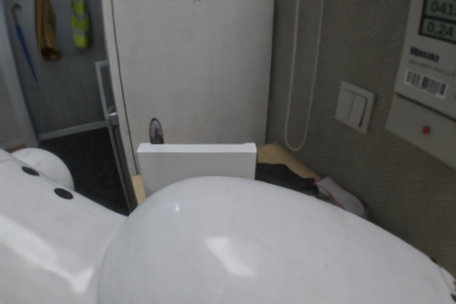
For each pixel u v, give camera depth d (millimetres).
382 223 444
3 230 64
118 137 1193
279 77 658
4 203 70
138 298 51
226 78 631
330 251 61
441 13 226
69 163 2218
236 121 703
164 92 583
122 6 459
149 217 64
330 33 468
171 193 70
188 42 550
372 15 372
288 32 581
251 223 60
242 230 58
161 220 61
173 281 51
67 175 210
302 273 54
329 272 56
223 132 702
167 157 313
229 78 634
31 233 69
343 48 450
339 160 527
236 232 57
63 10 2128
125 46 499
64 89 2488
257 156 643
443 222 325
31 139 2410
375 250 73
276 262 54
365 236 77
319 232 65
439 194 328
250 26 590
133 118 580
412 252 89
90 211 91
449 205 314
